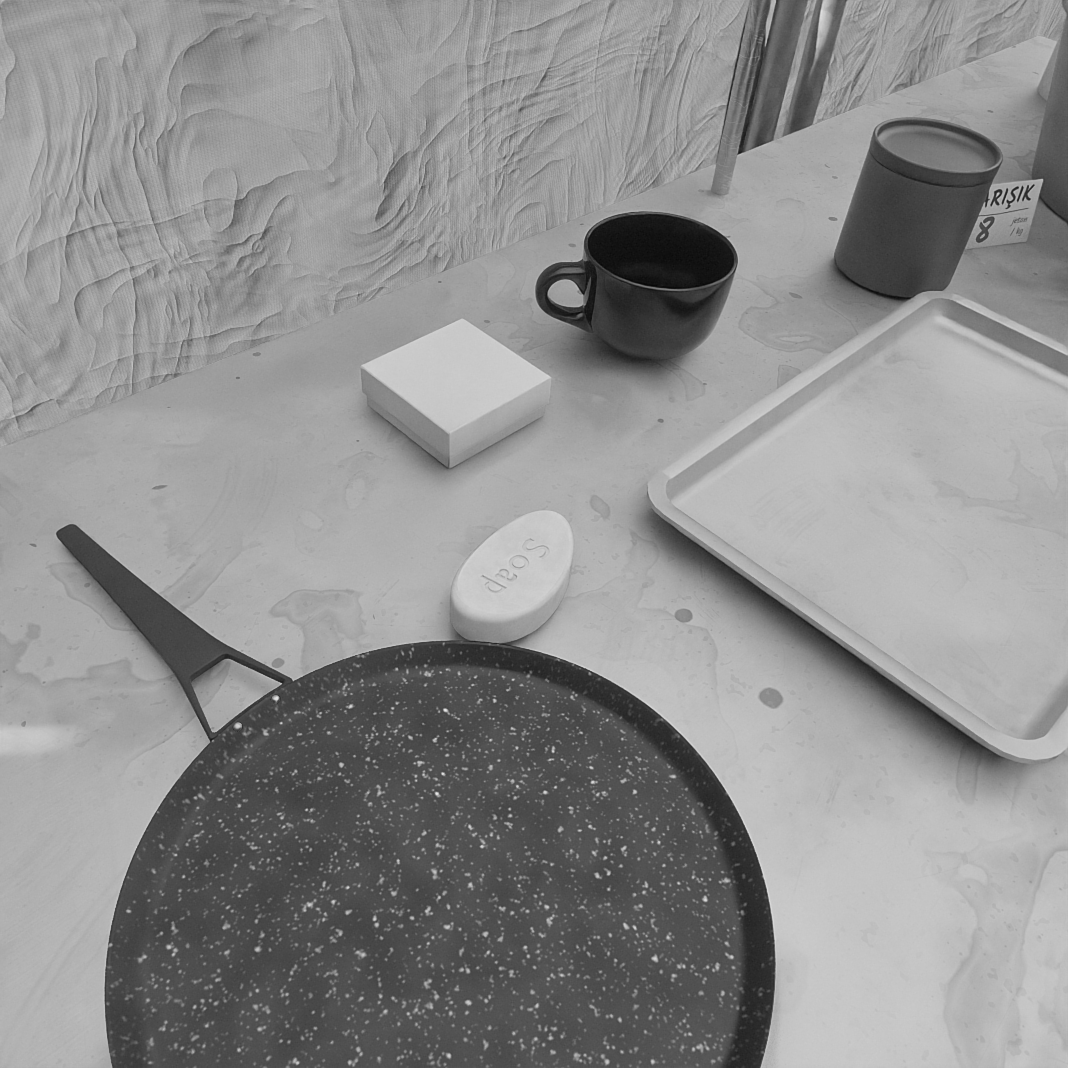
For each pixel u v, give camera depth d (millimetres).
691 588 552
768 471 624
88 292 907
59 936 394
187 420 624
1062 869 445
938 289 790
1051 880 441
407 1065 365
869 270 783
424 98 1037
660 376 694
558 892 417
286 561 545
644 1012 385
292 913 403
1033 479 636
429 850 426
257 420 629
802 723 492
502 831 435
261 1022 372
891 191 738
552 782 454
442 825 435
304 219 1018
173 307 984
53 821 428
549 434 639
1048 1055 387
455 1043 372
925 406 685
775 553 572
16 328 876
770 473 622
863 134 1024
